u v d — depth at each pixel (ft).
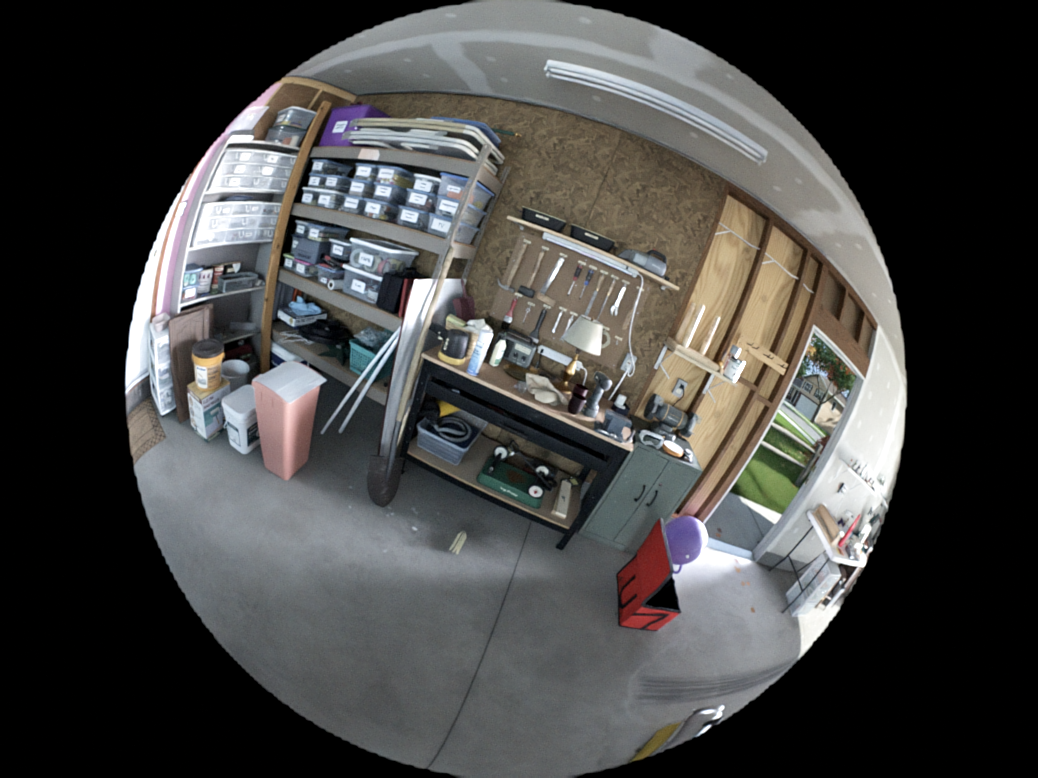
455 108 6.296
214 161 3.000
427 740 2.167
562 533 7.163
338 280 6.807
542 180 6.556
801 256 5.675
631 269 6.126
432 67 4.571
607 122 5.579
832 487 6.674
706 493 8.059
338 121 5.521
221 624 2.011
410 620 4.080
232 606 2.539
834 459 6.476
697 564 7.362
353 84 5.388
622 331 7.105
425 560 5.266
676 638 4.943
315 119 5.076
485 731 2.615
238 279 5.927
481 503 7.178
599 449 5.816
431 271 7.739
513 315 7.548
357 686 2.653
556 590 5.605
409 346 6.074
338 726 1.682
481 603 4.855
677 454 6.256
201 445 4.639
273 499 4.801
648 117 4.622
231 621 2.265
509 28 2.631
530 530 6.929
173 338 4.047
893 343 4.179
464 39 3.170
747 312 6.562
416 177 5.869
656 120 4.595
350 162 7.157
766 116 2.210
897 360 4.396
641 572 5.404
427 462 6.738
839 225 3.314
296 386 4.919
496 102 6.073
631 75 3.304
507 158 6.539
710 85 2.428
